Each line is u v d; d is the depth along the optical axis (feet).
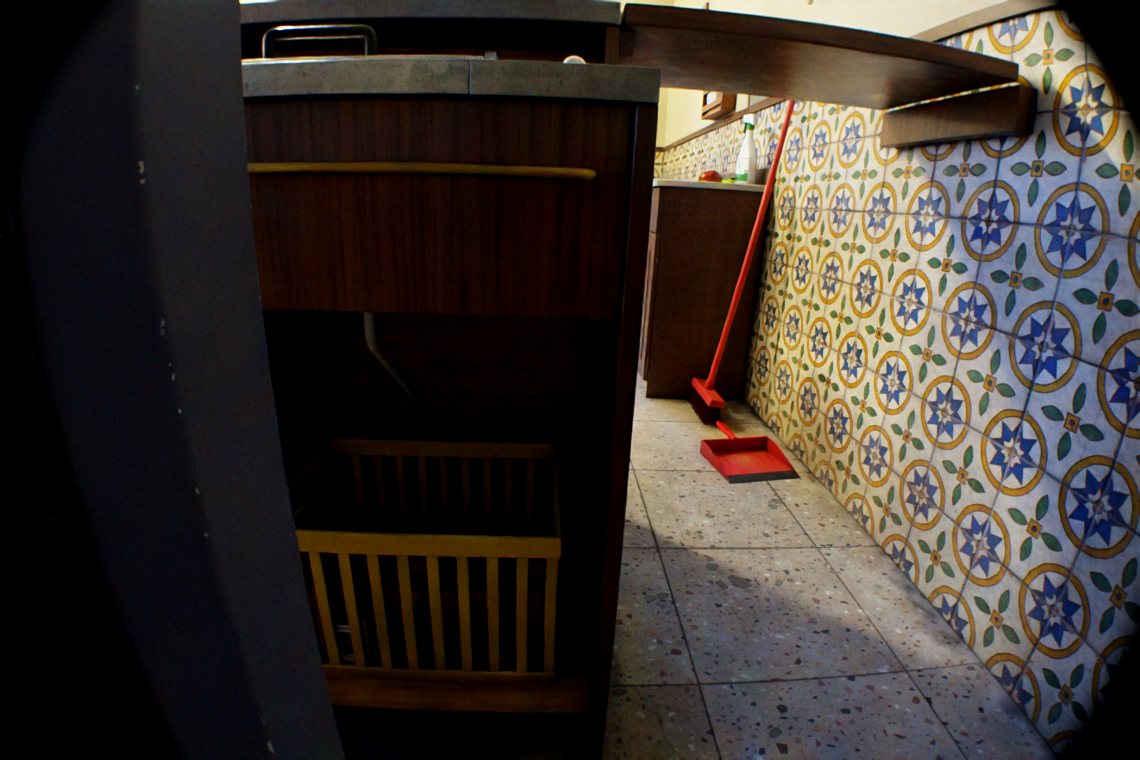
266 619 0.345
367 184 1.679
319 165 1.489
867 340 4.579
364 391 3.745
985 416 3.200
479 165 1.511
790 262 6.142
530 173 1.518
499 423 3.858
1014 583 2.869
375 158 1.655
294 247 1.734
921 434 3.831
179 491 0.263
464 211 1.718
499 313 1.830
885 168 4.280
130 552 0.249
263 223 1.704
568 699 2.486
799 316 5.899
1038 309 2.789
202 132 0.262
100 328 0.220
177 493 0.262
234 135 0.296
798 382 5.890
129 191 0.216
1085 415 2.464
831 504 4.925
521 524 3.875
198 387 0.272
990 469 3.137
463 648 2.482
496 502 4.069
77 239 0.205
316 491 2.945
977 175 3.240
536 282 1.800
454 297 1.808
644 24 2.549
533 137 1.652
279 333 2.864
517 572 2.347
